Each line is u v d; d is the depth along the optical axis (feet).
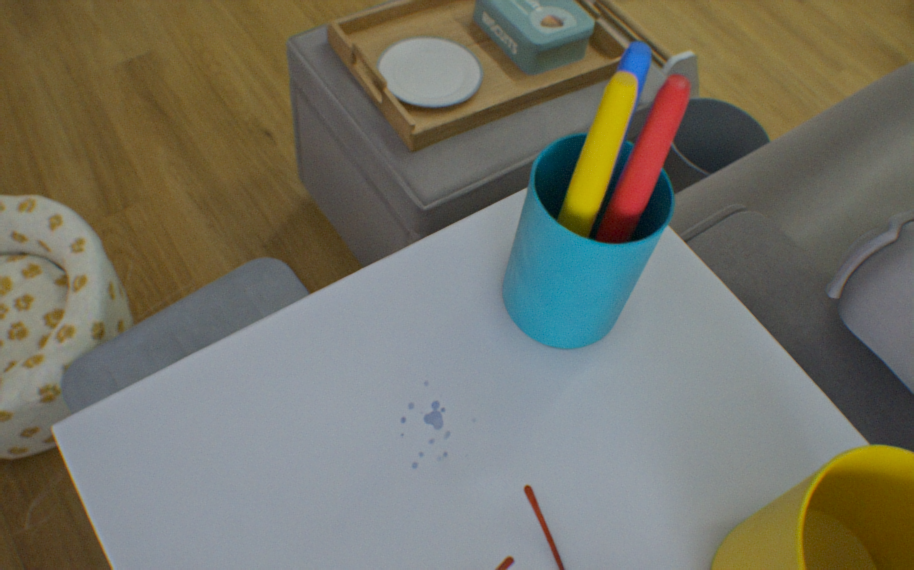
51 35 5.968
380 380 1.362
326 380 1.352
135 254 4.829
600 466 1.307
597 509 1.262
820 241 2.925
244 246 4.946
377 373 1.369
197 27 6.140
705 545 1.239
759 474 1.321
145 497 1.196
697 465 1.322
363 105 3.826
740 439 1.358
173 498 1.201
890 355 1.474
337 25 3.913
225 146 5.417
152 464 1.229
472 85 3.876
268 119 5.603
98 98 5.590
